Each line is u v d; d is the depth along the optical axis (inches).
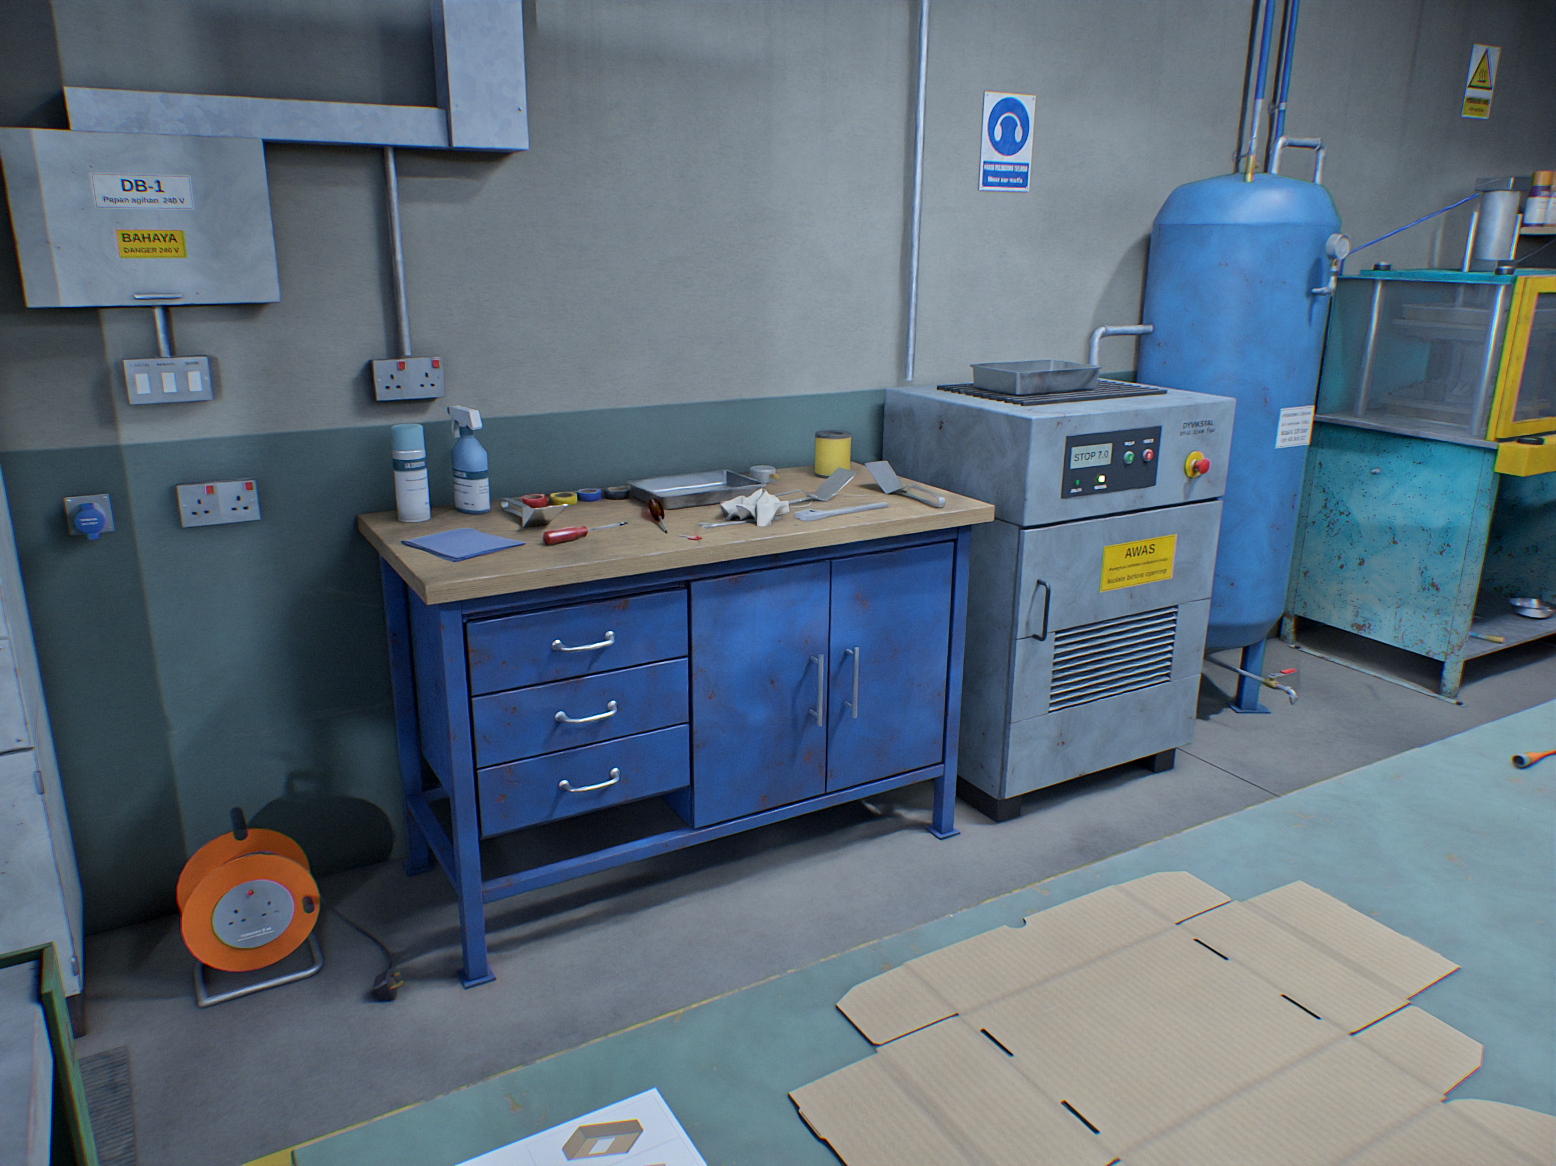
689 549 88.87
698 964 93.44
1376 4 146.85
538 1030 85.56
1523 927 40.94
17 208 77.85
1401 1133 31.32
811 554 96.98
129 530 90.19
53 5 79.48
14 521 86.13
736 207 109.25
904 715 107.15
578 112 99.47
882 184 116.72
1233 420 124.80
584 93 99.32
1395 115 154.29
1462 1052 34.46
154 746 95.22
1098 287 135.18
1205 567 120.19
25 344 83.66
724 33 104.27
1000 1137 31.05
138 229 81.66
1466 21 156.76
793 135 110.33
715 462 115.19
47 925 80.47
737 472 116.78
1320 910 41.66
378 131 89.20
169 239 82.77
